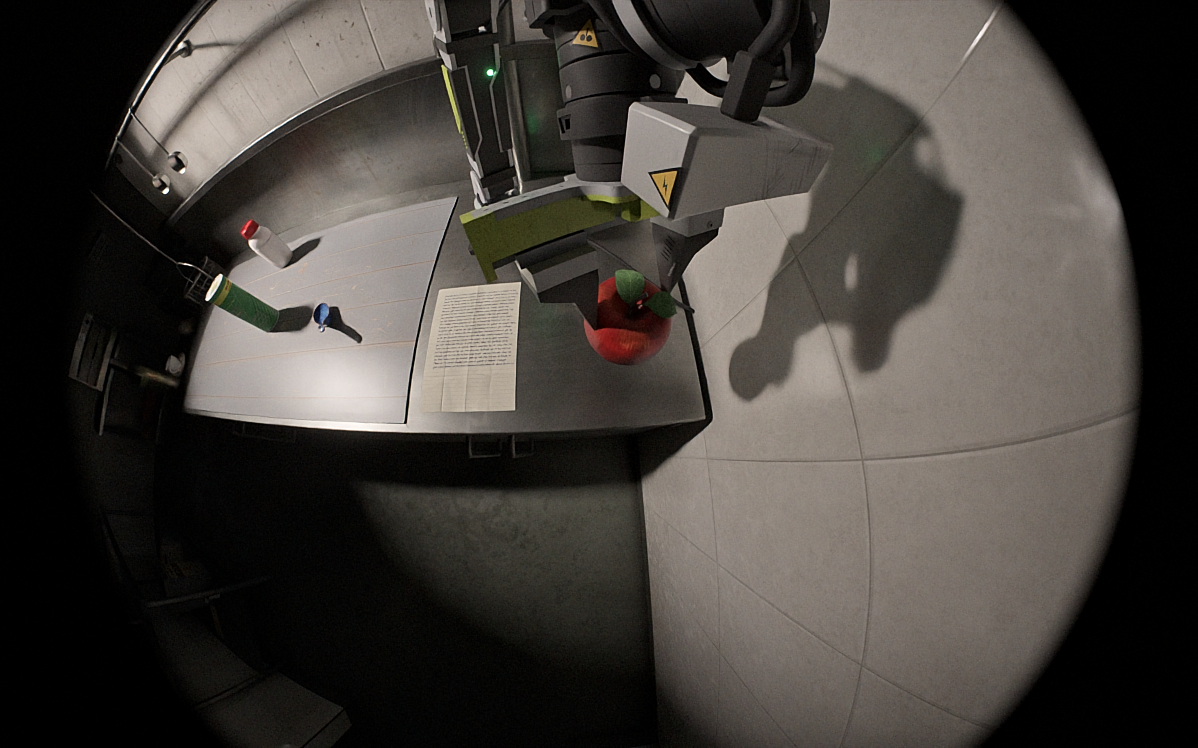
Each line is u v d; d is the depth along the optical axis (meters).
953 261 0.073
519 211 0.105
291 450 0.893
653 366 0.417
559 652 0.751
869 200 0.122
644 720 0.613
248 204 0.337
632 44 0.055
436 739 0.436
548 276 0.124
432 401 0.367
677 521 0.565
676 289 0.473
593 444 1.088
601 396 0.394
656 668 0.656
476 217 0.096
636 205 0.110
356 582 0.734
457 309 0.424
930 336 0.096
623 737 0.548
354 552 0.789
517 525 0.945
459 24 0.124
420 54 0.267
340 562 0.753
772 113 0.186
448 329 0.410
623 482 1.042
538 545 0.924
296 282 0.420
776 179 0.065
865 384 0.148
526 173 0.540
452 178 0.546
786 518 0.225
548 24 0.060
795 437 0.226
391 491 0.925
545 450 1.064
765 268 0.260
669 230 0.166
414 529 0.882
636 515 0.997
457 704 0.570
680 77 0.349
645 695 0.677
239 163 0.210
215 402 0.285
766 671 0.182
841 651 0.107
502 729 0.539
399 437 0.623
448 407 0.367
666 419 0.389
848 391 0.165
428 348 0.396
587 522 0.974
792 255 0.216
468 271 0.455
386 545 0.833
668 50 0.053
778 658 0.174
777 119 0.064
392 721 0.429
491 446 1.048
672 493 0.607
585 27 0.057
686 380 0.413
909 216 0.095
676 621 0.519
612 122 0.083
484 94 0.214
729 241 0.325
